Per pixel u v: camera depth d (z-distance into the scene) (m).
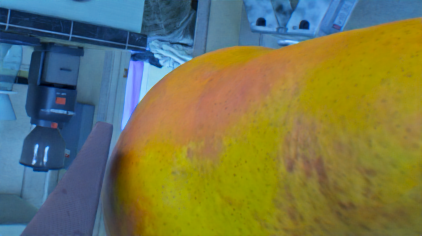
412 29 0.076
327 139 0.079
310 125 0.083
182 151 0.109
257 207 0.093
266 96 0.094
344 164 0.077
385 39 0.078
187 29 4.673
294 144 0.085
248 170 0.094
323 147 0.080
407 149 0.069
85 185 0.107
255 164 0.092
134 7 1.399
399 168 0.070
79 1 1.319
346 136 0.076
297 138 0.085
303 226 0.087
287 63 0.094
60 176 4.153
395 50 0.075
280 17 2.212
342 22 2.096
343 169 0.077
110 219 0.123
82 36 1.282
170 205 0.108
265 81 0.096
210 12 3.062
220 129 0.101
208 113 0.106
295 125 0.086
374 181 0.073
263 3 1.860
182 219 0.106
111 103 3.782
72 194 0.105
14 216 1.588
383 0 2.205
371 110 0.073
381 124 0.071
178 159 0.109
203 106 0.109
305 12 1.789
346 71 0.080
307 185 0.083
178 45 4.815
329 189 0.080
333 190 0.079
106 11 1.357
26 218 1.584
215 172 0.100
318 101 0.082
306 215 0.086
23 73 1.889
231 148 0.097
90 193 0.106
